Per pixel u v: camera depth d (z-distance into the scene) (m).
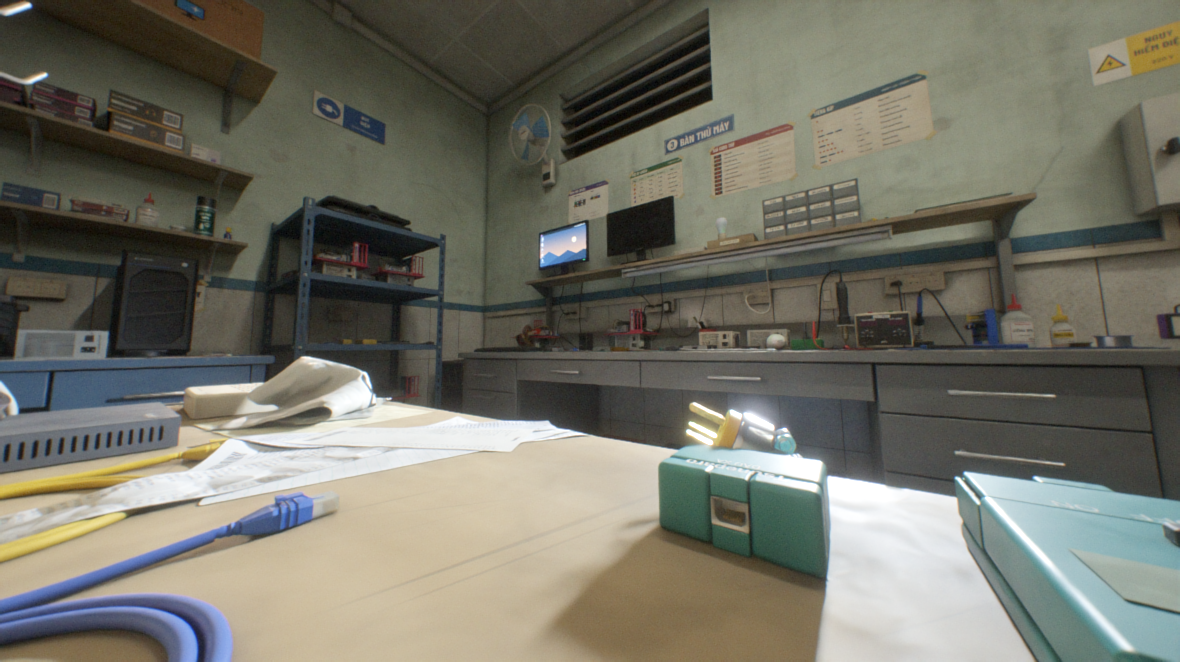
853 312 1.561
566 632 0.101
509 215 3.020
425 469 0.242
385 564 0.134
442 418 0.422
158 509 0.184
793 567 0.127
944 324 1.370
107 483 0.213
